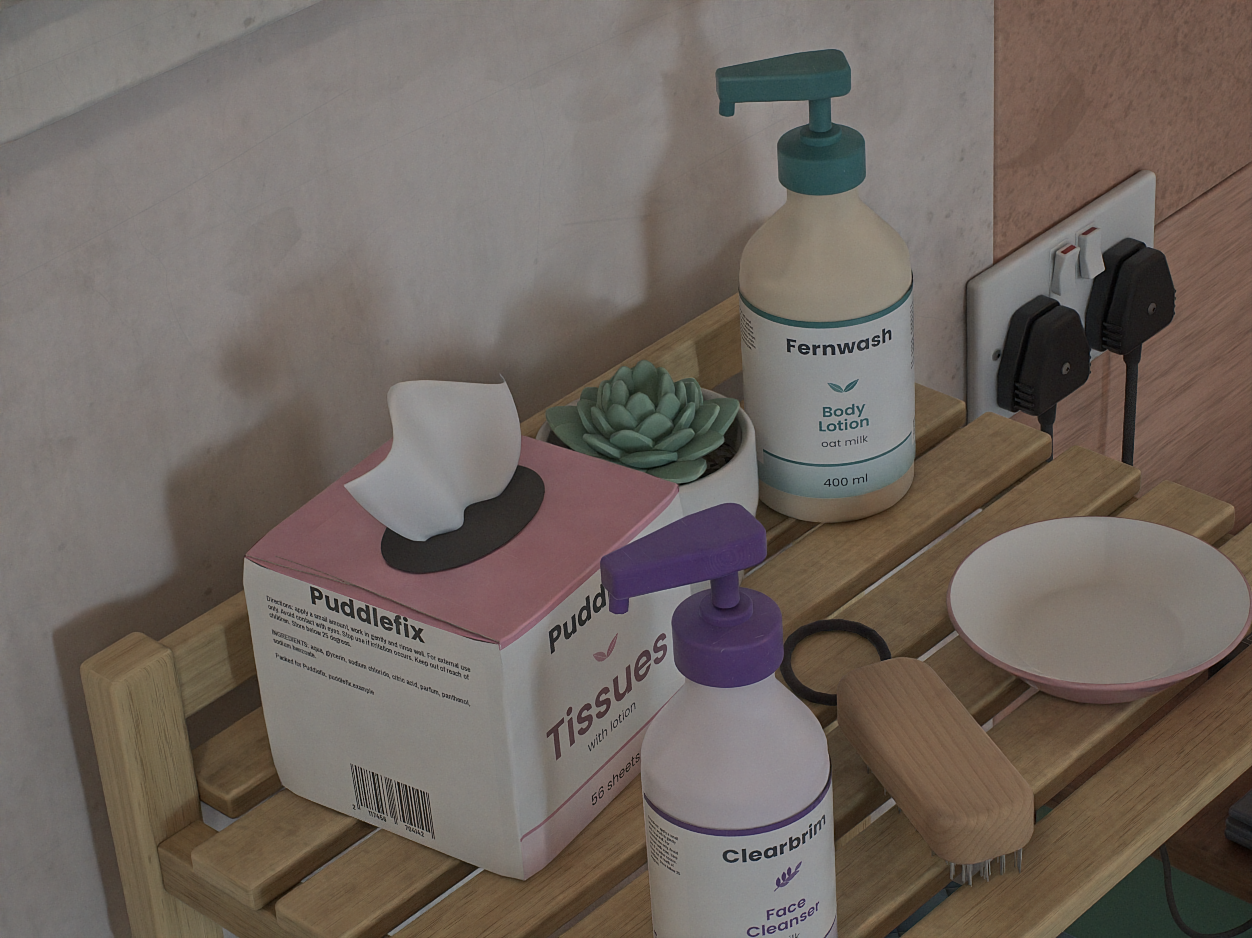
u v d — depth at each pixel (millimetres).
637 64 1237
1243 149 1638
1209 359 1688
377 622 1025
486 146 1186
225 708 1181
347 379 1171
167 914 1122
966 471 1257
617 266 1271
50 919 1148
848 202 1175
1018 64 1448
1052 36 1461
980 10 1407
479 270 1207
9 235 1024
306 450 1167
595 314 1271
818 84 1146
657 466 1146
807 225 1176
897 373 1202
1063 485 1244
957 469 1259
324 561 1045
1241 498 1774
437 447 1052
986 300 1476
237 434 1136
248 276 1113
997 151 1459
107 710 1073
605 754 1072
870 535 1222
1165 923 1617
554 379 1265
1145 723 1645
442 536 1052
